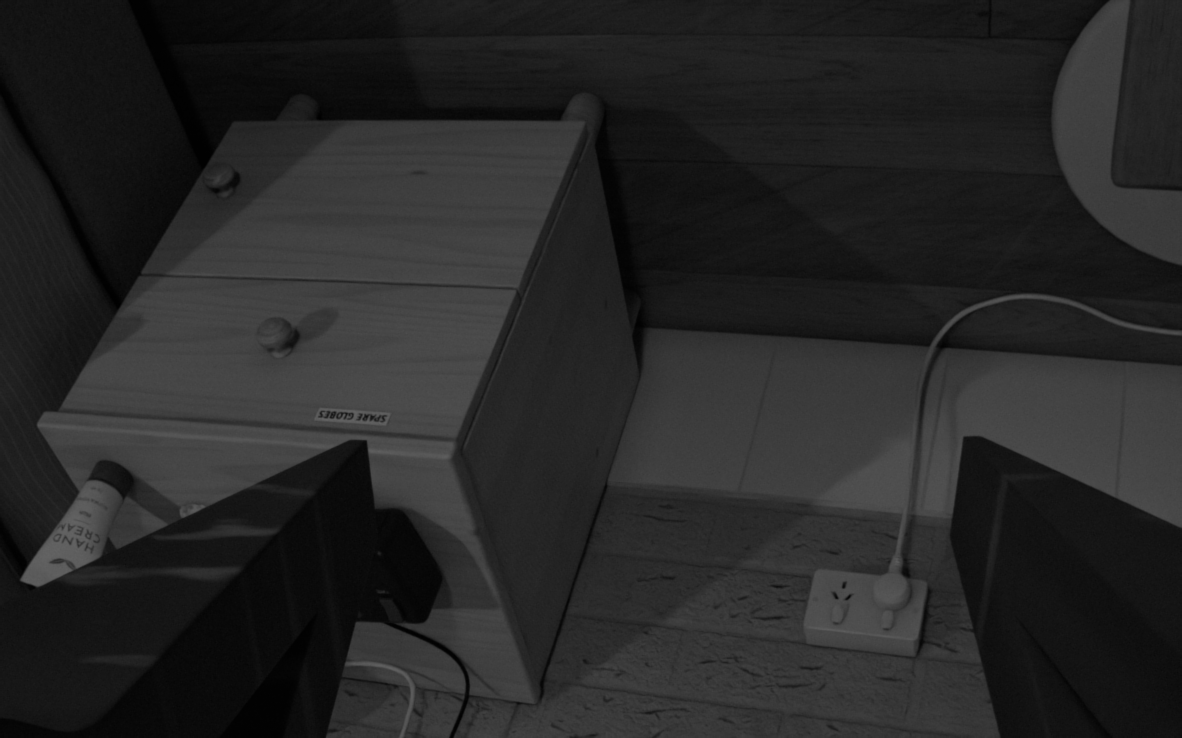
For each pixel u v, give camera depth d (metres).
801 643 1.544
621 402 1.724
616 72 1.539
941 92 1.445
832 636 1.511
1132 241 1.496
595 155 1.521
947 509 1.590
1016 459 0.120
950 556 1.565
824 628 1.506
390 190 1.485
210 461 1.346
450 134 1.519
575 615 1.624
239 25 1.621
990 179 1.513
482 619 1.439
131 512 1.459
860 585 1.526
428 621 1.471
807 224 1.634
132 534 1.493
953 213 1.563
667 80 1.529
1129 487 1.558
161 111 1.574
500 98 1.610
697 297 1.775
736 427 1.716
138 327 1.443
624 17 1.479
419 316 1.366
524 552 1.465
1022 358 1.690
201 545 0.108
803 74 1.475
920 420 1.667
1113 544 0.102
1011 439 1.626
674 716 1.523
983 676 1.475
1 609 0.098
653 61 1.514
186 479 1.382
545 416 1.474
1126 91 0.516
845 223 1.618
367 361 1.345
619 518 1.685
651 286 1.781
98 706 0.085
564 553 1.588
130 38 1.503
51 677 0.089
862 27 1.411
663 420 1.745
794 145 1.551
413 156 1.510
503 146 1.489
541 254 1.409
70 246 1.454
